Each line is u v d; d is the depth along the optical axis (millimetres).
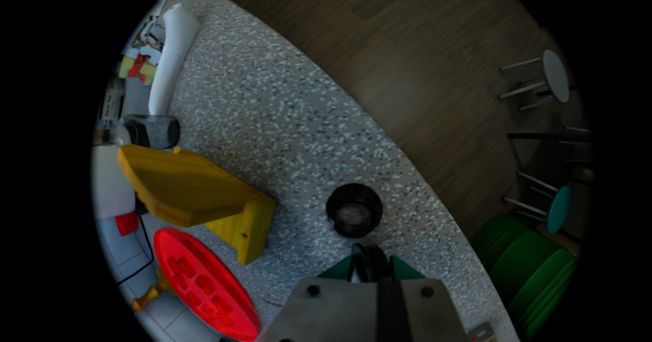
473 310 132
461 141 918
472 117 877
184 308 232
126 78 143
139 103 142
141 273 187
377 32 854
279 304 159
